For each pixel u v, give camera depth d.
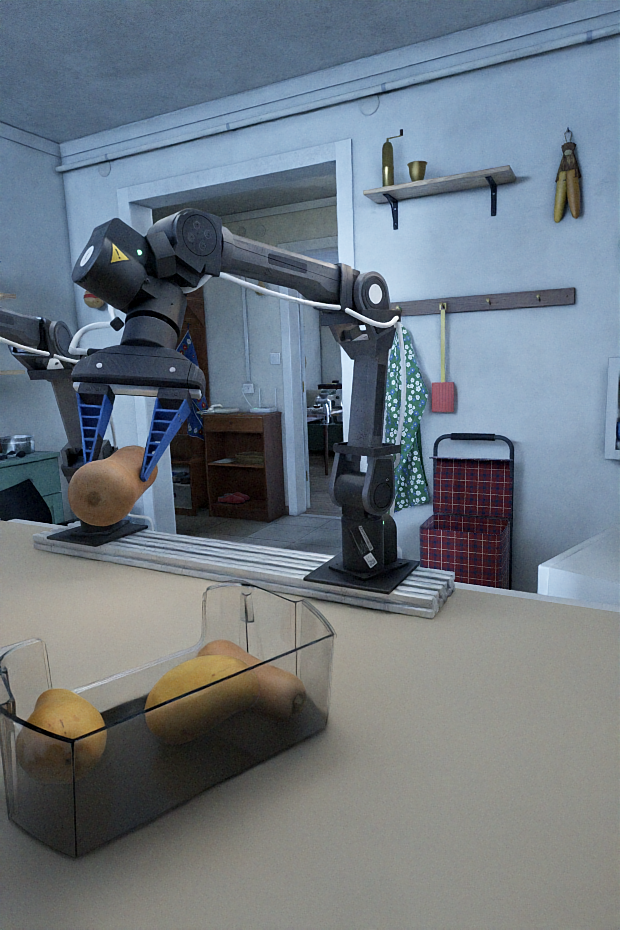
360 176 2.491
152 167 2.943
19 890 0.417
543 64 2.132
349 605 0.880
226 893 0.408
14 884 0.422
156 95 2.614
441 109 2.308
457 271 2.380
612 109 2.062
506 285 2.307
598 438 2.251
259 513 4.801
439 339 2.455
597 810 0.469
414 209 2.415
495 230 2.292
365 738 0.570
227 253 0.681
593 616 0.813
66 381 1.069
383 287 0.834
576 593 1.328
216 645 0.641
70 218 3.232
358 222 2.526
